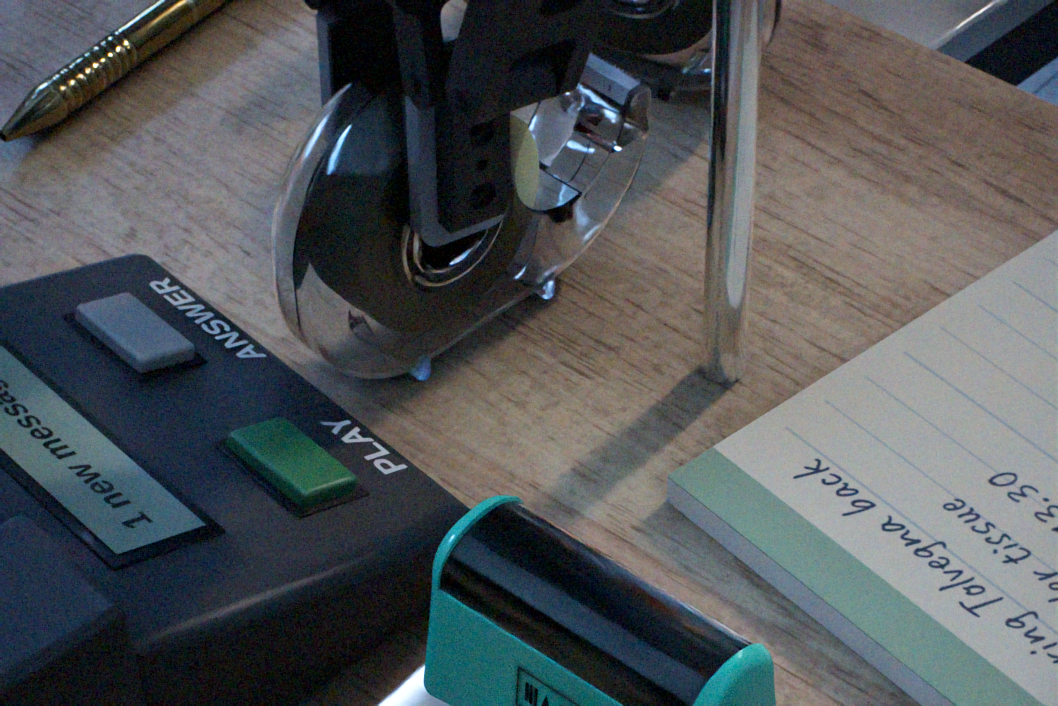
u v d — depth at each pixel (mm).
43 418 525
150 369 549
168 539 501
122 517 503
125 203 633
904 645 521
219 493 519
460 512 532
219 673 494
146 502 509
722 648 441
